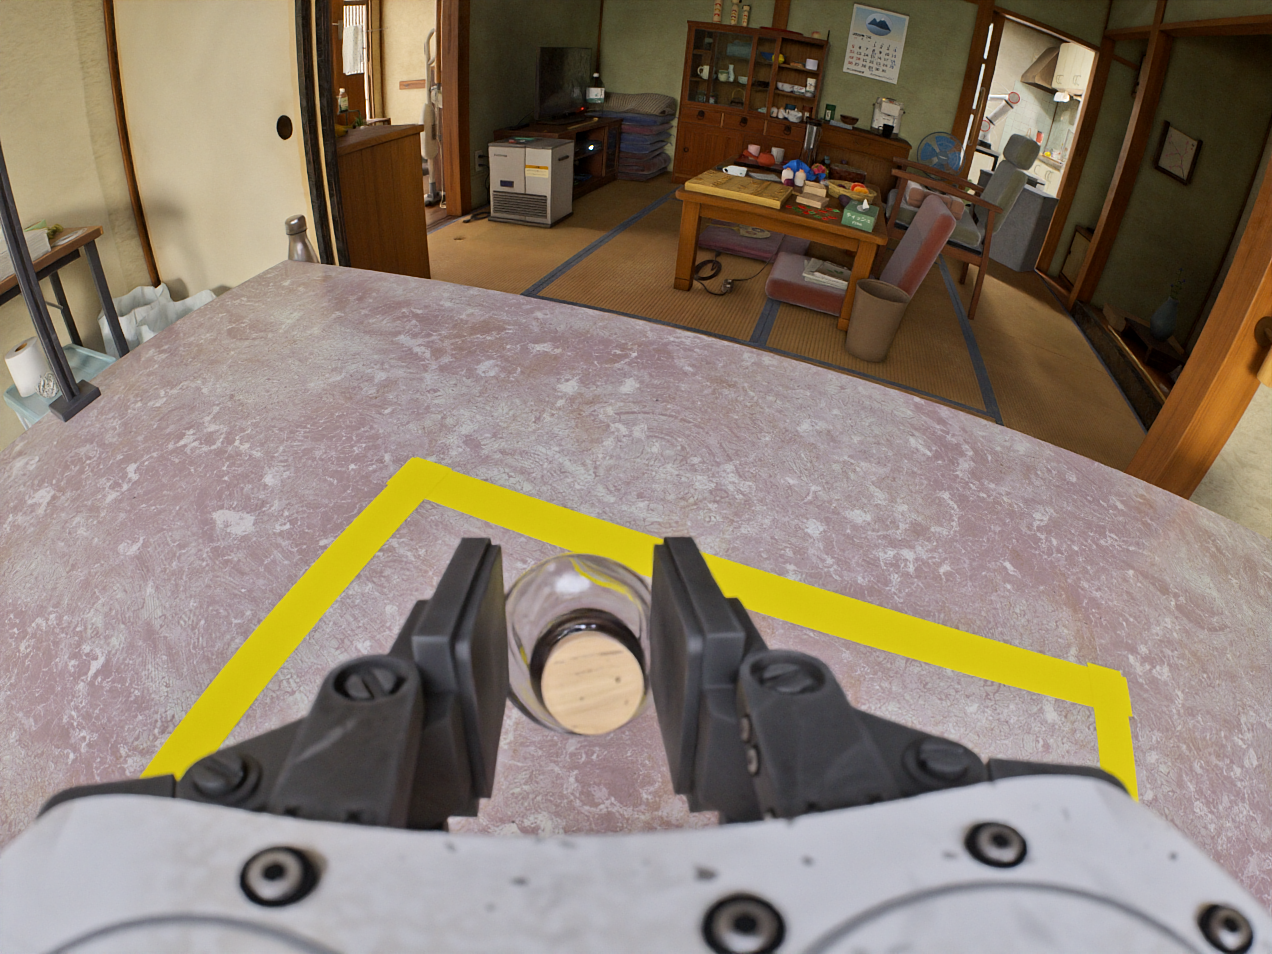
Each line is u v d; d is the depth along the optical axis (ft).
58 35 2.384
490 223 10.023
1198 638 1.184
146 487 1.291
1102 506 1.593
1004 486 1.612
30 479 1.244
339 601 1.121
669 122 13.711
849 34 10.766
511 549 1.278
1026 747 0.974
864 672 1.108
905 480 1.583
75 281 3.848
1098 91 9.101
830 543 1.373
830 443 1.678
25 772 0.652
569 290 7.809
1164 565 1.403
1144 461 2.998
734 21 11.058
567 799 0.882
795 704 0.203
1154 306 9.356
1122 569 1.378
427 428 1.573
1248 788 0.817
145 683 0.888
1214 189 7.173
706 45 11.670
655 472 1.512
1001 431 1.849
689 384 1.844
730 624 0.247
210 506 1.271
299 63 2.926
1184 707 1.018
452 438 1.549
